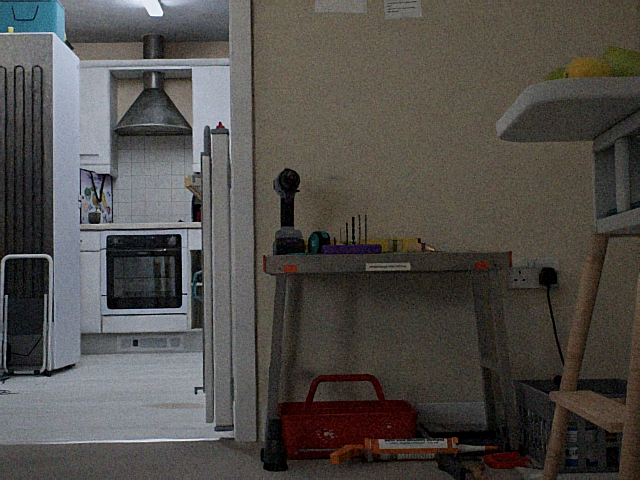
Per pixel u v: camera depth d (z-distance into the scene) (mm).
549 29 2759
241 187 2704
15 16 5220
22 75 5108
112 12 6610
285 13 2746
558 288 2721
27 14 5222
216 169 2740
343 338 2702
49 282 5006
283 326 2645
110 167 7063
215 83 7077
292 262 2376
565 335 2714
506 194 2732
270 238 2713
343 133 2732
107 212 7139
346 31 2747
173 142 7361
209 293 2739
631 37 2762
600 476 2054
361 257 2380
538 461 2274
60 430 2963
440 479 2094
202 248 2752
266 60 2738
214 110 7066
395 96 2740
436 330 2708
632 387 1322
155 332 6736
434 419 2686
